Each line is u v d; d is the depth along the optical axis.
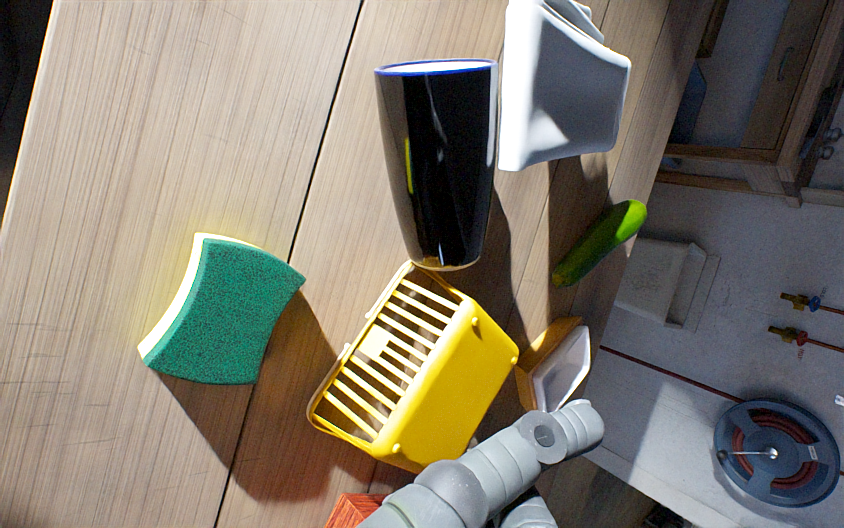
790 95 1.502
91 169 0.228
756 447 1.641
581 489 3.478
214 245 0.253
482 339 0.367
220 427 0.315
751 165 1.607
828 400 1.694
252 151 0.281
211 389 0.303
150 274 0.259
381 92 0.291
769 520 1.758
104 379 0.257
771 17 2.018
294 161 0.301
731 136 2.053
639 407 2.146
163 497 0.299
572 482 3.297
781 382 1.796
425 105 0.276
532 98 0.307
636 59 0.588
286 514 0.377
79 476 0.261
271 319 0.290
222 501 0.334
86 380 0.250
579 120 0.386
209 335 0.265
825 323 1.733
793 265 1.827
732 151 1.594
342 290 0.357
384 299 0.379
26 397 0.234
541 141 0.330
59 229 0.225
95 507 0.271
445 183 0.303
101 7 0.214
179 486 0.305
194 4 0.239
